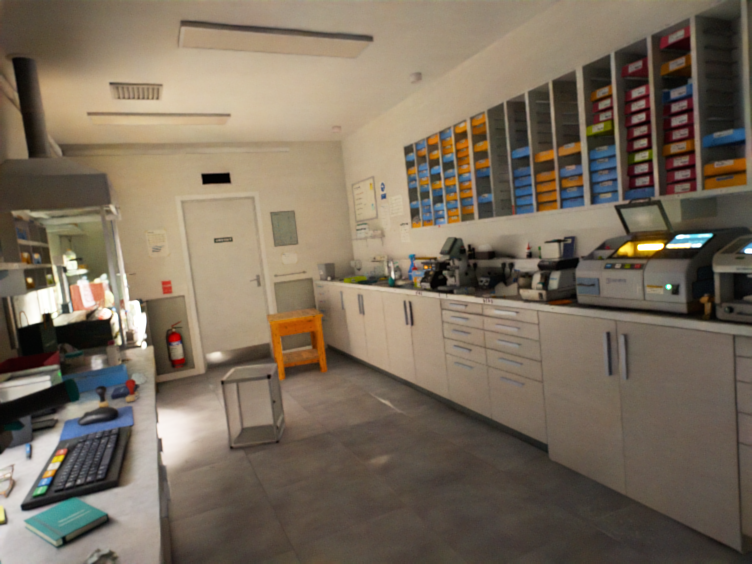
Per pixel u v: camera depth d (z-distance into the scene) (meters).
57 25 2.627
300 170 6.166
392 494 2.600
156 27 2.767
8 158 3.041
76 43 2.858
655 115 2.258
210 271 5.809
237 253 5.934
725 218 2.298
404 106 4.809
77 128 4.572
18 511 0.981
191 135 5.286
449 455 2.983
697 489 1.994
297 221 6.177
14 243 1.864
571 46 2.946
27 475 1.153
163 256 5.530
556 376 2.629
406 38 3.298
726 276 1.903
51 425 1.490
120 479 1.078
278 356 5.083
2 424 0.799
